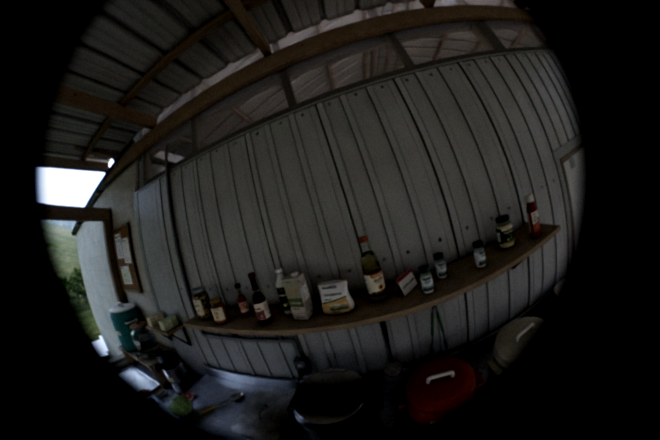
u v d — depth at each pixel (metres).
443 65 0.805
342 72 2.859
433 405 0.281
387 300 0.605
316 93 2.994
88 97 0.652
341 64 2.669
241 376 0.797
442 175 0.747
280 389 0.724
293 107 0.986
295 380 0.734
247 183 0.982
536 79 0.625
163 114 1.366
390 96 0.860
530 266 0.540
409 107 0.823
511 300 0.543
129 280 1.161
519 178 0.637
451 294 0.470
